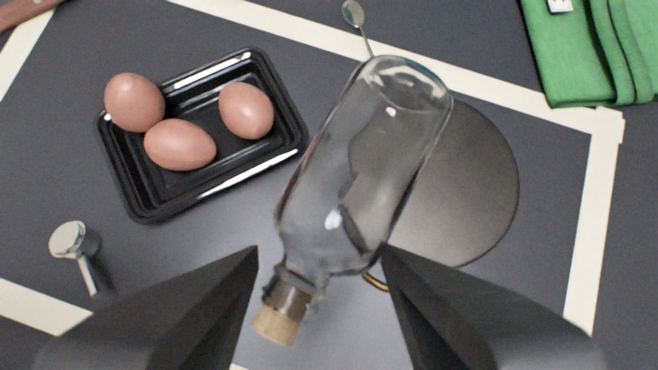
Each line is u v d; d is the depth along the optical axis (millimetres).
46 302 433
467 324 77
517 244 465
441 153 412
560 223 473
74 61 508
